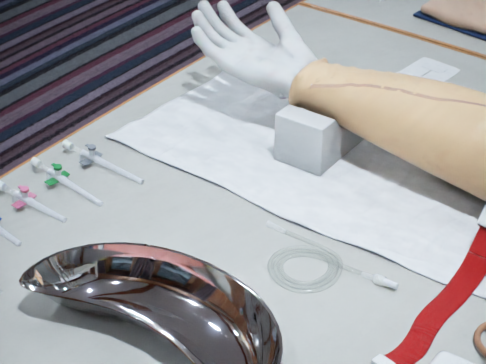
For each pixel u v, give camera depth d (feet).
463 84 3.769
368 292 2.672
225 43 3.321
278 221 2.947
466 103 2.863
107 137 3.337
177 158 3.225
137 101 3.580
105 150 3.279
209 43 3.272
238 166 3.193
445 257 2.802
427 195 3.071
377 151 3.297
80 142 3.323
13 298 2.616
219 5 3.443
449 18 4.208
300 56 3.261
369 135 3.045
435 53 4.007
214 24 3.386
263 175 3.149
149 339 2.493
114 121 3.450
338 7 4.402
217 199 3.040
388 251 2.810
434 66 3.888
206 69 3.816
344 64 3.884
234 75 3.265
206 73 3.786
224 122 3.432
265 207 2.990
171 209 2.989
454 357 2.356
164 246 2.829
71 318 2.554
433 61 3.934
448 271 2.746
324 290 2.676
